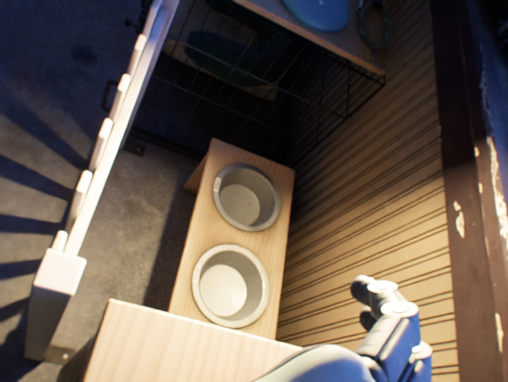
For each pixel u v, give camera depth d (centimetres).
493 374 62.3
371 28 116.8
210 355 48.4
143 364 45.2
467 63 83.8
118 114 78.2
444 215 84.2
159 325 47.4
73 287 49.1
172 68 165.8
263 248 117.3
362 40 112.9
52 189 129.8
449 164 84.9
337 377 11.9
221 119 165.9
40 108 138.4
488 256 64.8
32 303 54.7
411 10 122.8
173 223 141.7
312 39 106.2
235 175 125.8
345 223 115.4
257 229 118.5
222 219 115.6
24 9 150.4
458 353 68.7
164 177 147.0
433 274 81.6
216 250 110.8
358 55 109.6
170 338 47.3
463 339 68.7
